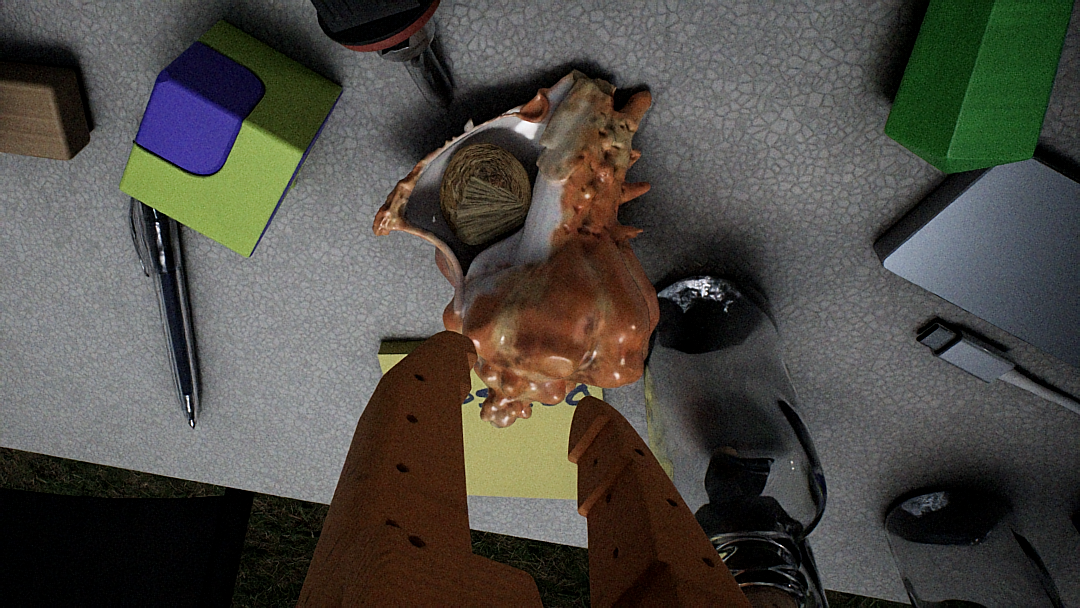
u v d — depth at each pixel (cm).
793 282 22.2
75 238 27.0
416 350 11.8
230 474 33.4
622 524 10.9
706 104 19.6
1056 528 25.6
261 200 19.2
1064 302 19.9
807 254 21.5
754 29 18.3
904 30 17.7
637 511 10.6
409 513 8.5
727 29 18.5
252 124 18.1
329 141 22.6
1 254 28.3
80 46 22.4
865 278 21.6
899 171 19.6
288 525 170.4
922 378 23.2
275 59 20.7
